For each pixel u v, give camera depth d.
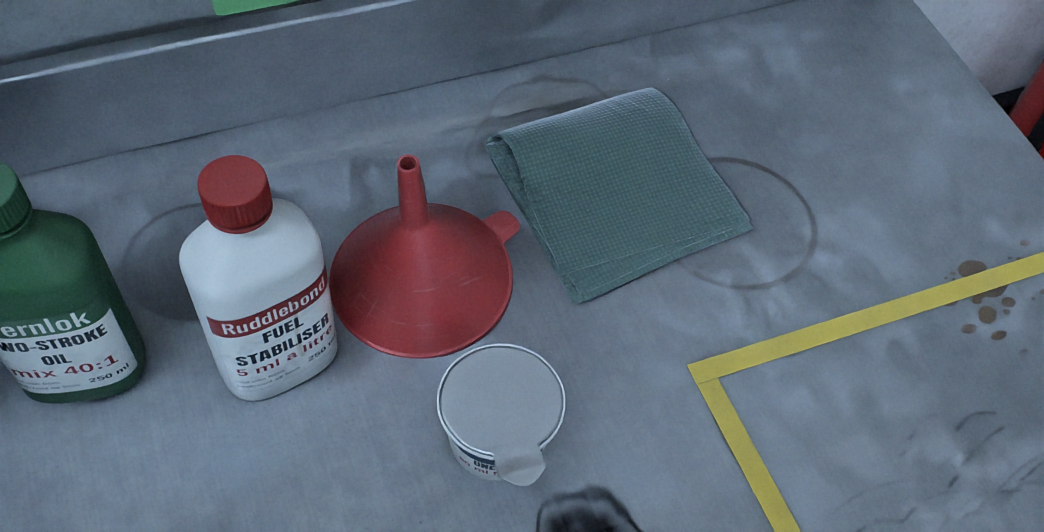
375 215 0.684
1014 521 0.602
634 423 0.619
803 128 0.762
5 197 0.469
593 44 0.788
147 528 0.563
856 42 0.817
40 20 0.643
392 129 0.733
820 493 0.603
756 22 0.822
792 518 0.592
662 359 0.645
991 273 0.699
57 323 0.530
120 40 0.646
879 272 0.695
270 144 0.717
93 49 0.640
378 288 0.622
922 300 0.683
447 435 0.606
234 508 0.573
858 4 0.842
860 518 0.596
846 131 0.764
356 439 0.600
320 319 0.577
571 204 0.698
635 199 0.702
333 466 0.590
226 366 0.572
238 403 0.608
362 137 0.727
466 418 0.562
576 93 0.766
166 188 0.690
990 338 0.672
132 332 0.590
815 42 0.814
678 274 0.682
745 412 0.629
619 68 0.783
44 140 0.668
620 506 0.588
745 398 0.634
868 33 0.824
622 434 0.614
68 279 0.509
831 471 0.611
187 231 0.672
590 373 0.636
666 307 0.667
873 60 0.807
